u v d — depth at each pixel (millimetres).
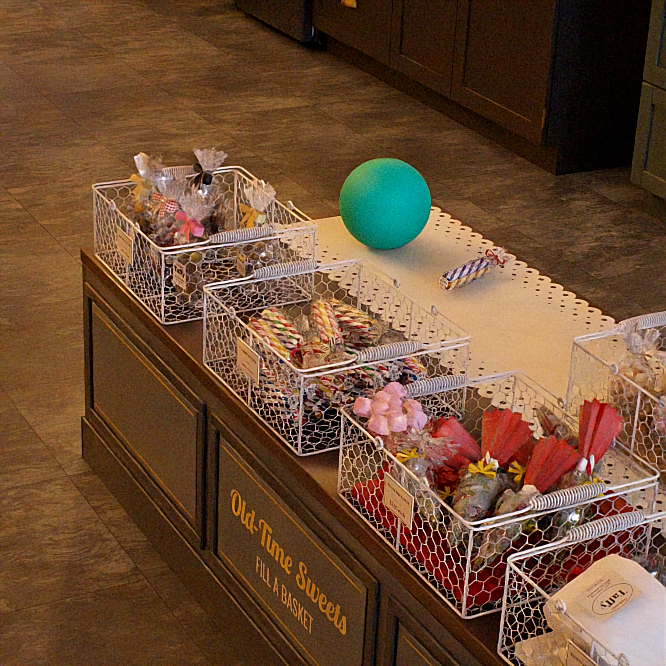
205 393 2758
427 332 2924
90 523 3161
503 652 2070
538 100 4991
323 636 2493
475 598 2148
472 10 5239
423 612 2206
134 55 6107
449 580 2149
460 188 4957
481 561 2116
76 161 5022
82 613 2892
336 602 2432
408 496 2201
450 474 2429
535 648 2045
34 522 3154
